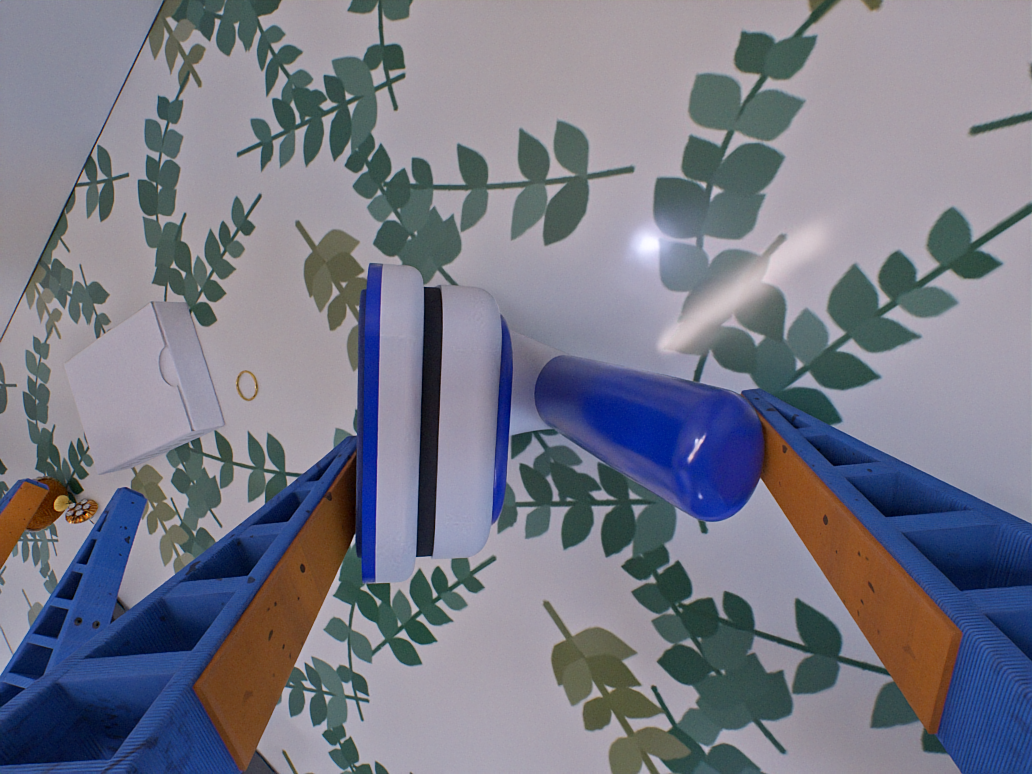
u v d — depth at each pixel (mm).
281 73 224
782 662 165
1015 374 133
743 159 153
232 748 66
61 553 356
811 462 84
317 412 238
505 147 184
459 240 196
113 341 270
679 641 178
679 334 166
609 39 165
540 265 184
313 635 257
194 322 268
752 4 148
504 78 181
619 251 171
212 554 85
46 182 287
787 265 151
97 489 326
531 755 210
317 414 238
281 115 227
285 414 247
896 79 136
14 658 199
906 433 144
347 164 215
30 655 203
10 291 330
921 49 133
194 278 264
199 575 83
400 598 230
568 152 175
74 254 307
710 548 170
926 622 58
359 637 243
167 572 304
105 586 218
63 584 214
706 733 178
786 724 166
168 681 64
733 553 167
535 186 181
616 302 174
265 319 245
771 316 155
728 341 160
